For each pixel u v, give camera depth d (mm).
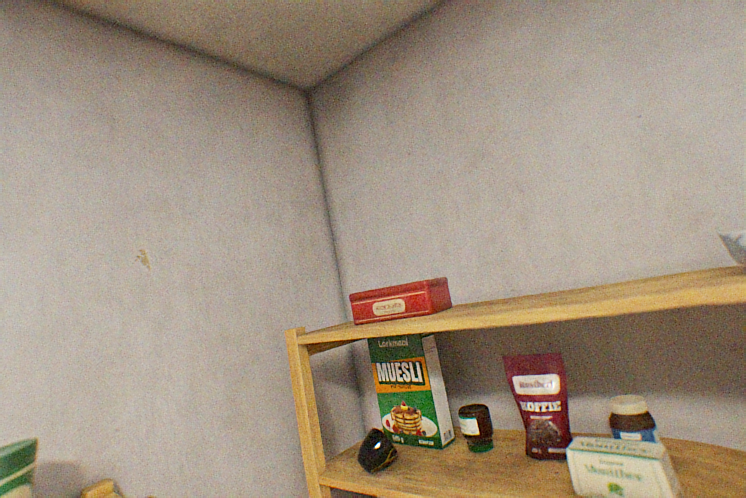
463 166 1168
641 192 900
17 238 801
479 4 1132
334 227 1495
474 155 1147
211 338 1066
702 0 838
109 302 904
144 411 907
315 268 1399
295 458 1176
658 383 881
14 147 831
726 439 822
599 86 949
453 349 1195
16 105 851
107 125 983
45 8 939
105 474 824
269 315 1216
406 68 1288
